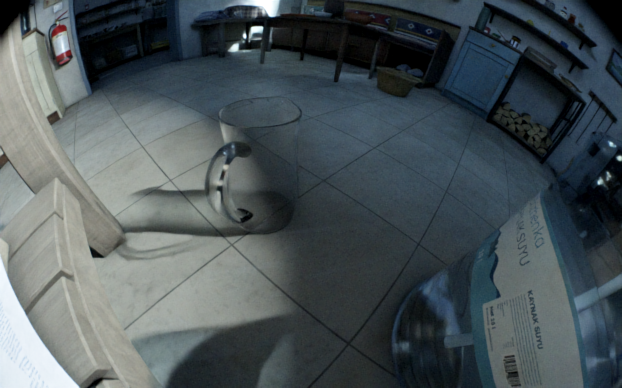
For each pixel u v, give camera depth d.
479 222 0.464
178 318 0.259
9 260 0.073
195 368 0.222
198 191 0.406
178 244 0.330
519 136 1.156
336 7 0.748
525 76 0.917
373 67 1.146
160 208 0.369
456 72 1.193
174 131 0.545
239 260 0.330
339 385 0.234
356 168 0.510
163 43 2.467
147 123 0.578
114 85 1.041
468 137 0.855
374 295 0.321
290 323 0.282
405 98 1.045
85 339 0.073
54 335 0.062
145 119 0.598
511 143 1.112
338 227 0.393
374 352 0.267
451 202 0.490
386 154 0.575
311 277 0.329
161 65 1.372
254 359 0.245
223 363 0.234
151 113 0.630
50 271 0.086
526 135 1.161
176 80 0.930
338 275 0.336
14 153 0.072
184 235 0.342
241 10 1.170
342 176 0.483
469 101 1.297
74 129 0.579
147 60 1.863
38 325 0.059
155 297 0.270
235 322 0.272
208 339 0.251
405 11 1.183
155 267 0.298
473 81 1.150
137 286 0.273
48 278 0.082
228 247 0.341
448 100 1.384
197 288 0.292
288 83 0.904
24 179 0.100
